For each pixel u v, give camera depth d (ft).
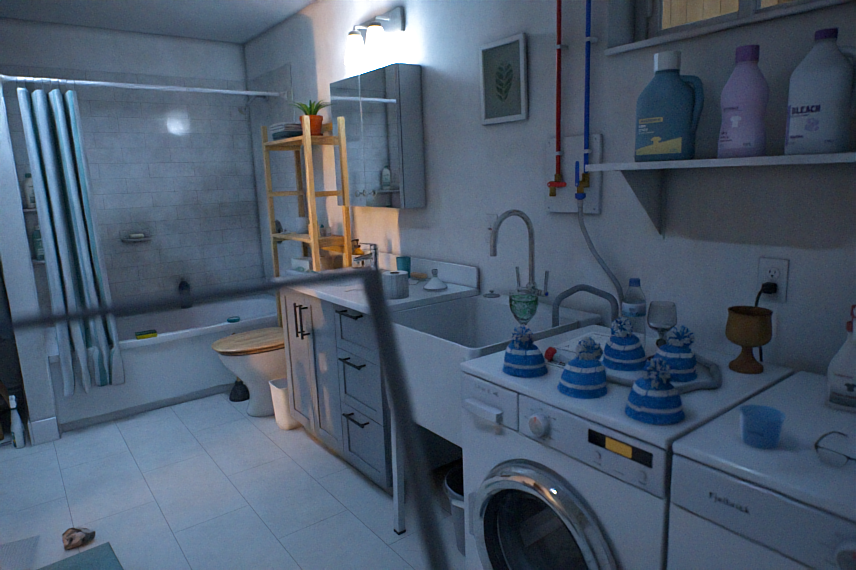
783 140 4.752
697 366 4.693
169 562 6.769
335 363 8.294
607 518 3.919
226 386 12.223
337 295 7.913
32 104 9.802
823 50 4.004
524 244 7.288
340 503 7.872
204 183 13.639
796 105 4.099
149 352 11.114
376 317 1.115
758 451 3.269
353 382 7.979
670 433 3.529
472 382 4.876
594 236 6.408
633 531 3.758
